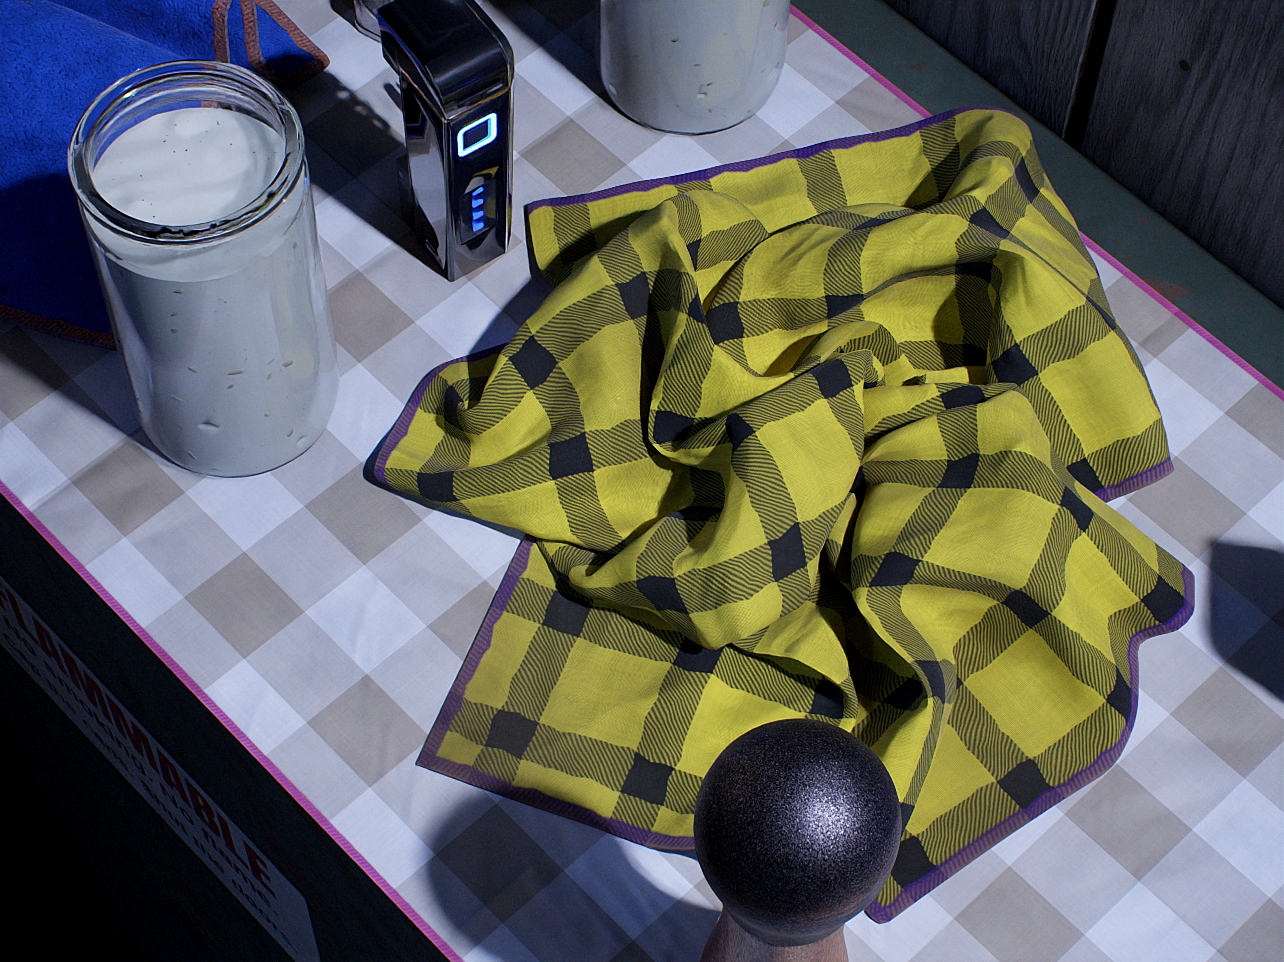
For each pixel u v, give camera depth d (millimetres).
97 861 1285
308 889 928
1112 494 828
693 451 797
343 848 767
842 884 616
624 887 762
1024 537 769
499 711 789
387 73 917
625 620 806
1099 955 753
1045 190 873
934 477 800
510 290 870
